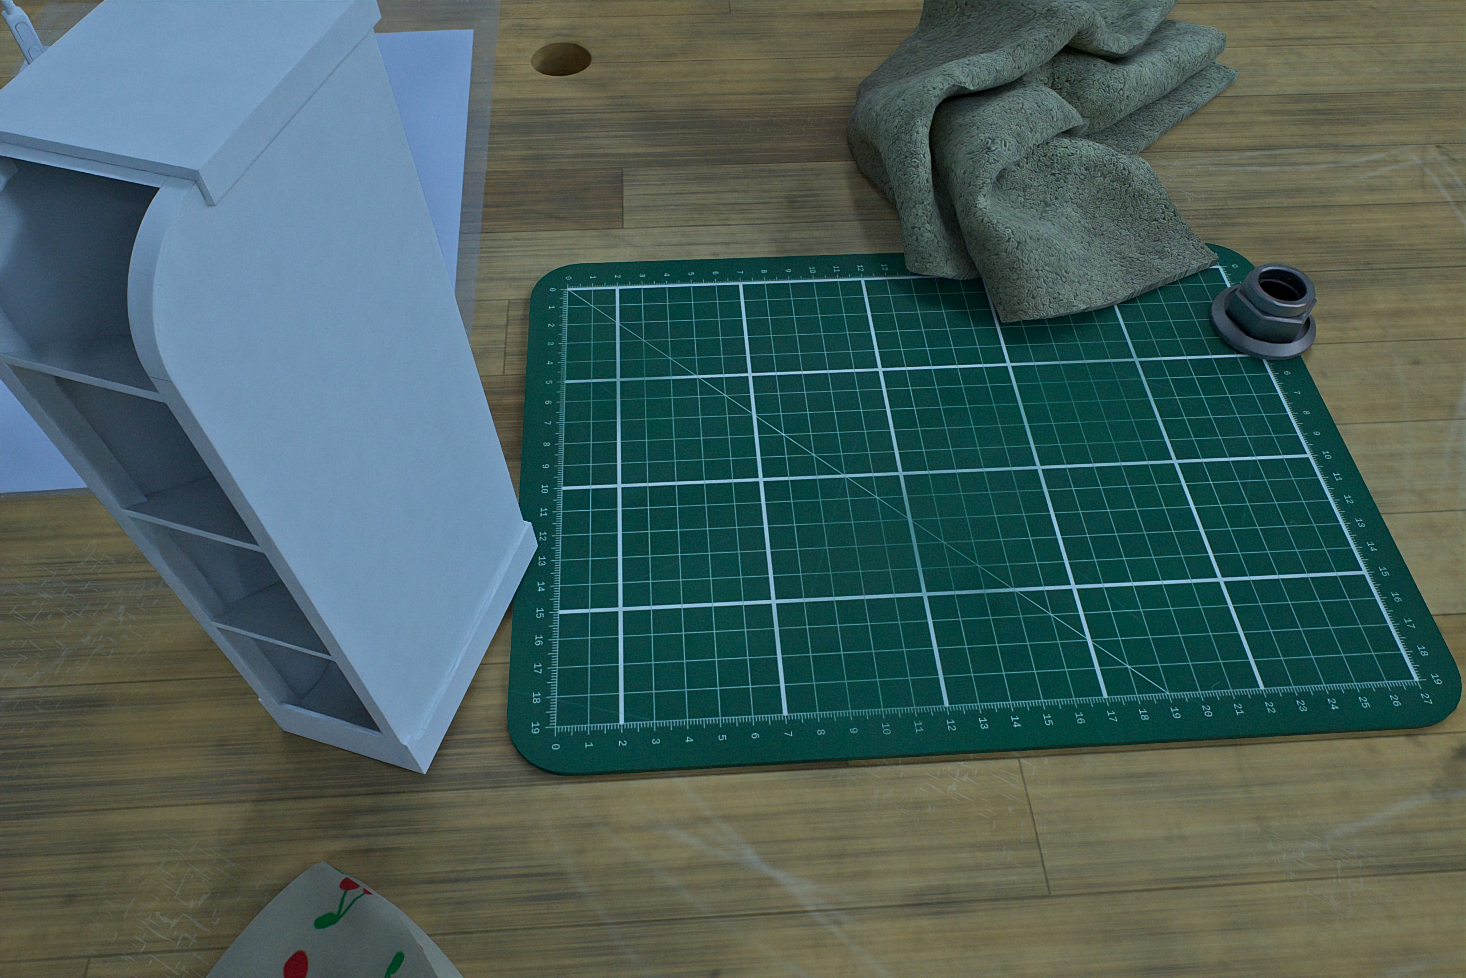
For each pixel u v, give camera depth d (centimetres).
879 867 32.1
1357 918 31.4
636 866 32.0
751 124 52.8
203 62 20.6
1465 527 39.5
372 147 23.6
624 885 31.7
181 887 31.4
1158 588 37.5
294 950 28.8
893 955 30.6
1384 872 32.2
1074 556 38.2
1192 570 37.9
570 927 31.0
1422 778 33.9
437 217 48.5
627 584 37.3
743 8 58.7
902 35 57.4
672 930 30.9
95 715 34.5
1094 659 35.8
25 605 36.8
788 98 54.1
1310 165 51.6
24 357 20.7
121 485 24.4
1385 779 33.9
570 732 34.1
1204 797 33.4
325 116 21.9
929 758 34.1
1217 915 31.4
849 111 53.5
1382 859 32.4
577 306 45.0
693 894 31.5
